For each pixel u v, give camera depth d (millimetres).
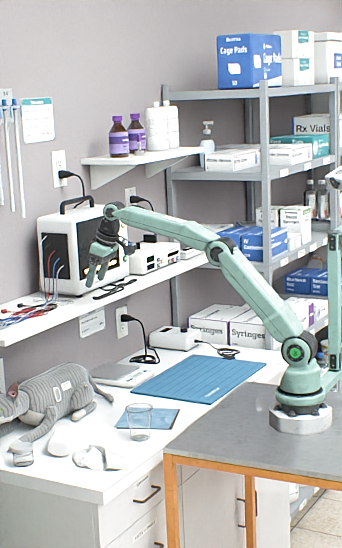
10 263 2733
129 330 3357
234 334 3540
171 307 3626
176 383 3003
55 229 2710
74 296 2763
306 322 3797
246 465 2296
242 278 2453
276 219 3741
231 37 3289
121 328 3295
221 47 3316
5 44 2649
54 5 2840
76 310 2589
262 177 3299
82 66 2991
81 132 3010
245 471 2302
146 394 2922
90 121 3052
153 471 2505
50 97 2852
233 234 3448
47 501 2348
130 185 3298
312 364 2461
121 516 2372
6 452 2516
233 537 3007
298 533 3845
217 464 2336
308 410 2462
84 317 3090
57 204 2920
